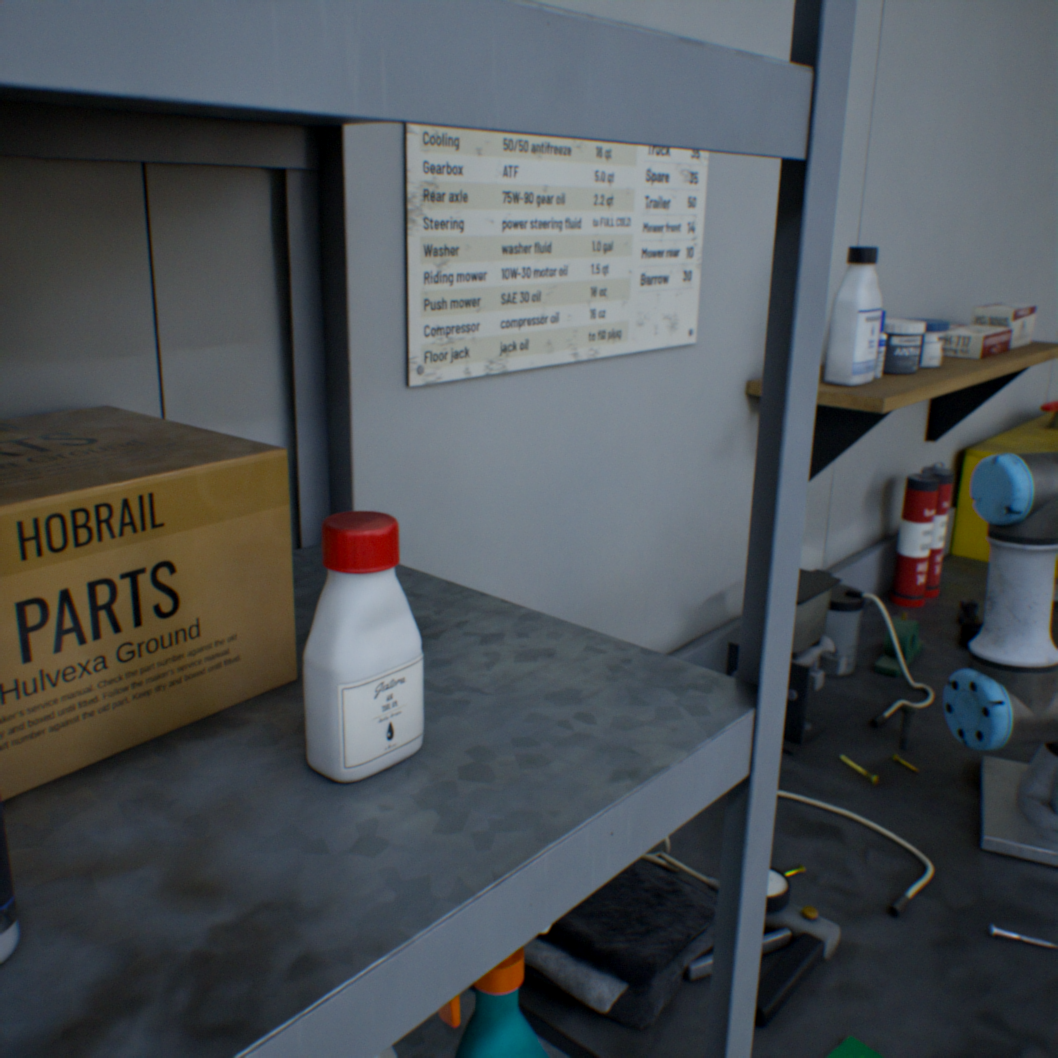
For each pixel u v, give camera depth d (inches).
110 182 28.90
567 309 44.64
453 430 41.16
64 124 27.01
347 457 35.30
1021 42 78.79
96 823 19.89
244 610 24.27
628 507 51.59
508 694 25.42
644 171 46.72
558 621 29.94
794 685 54.35
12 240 27.27
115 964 16.24
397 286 37.47
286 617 25.31
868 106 62.13
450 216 38.47
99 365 29.74
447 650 27.86
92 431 25.70
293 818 20.16
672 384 52.31
